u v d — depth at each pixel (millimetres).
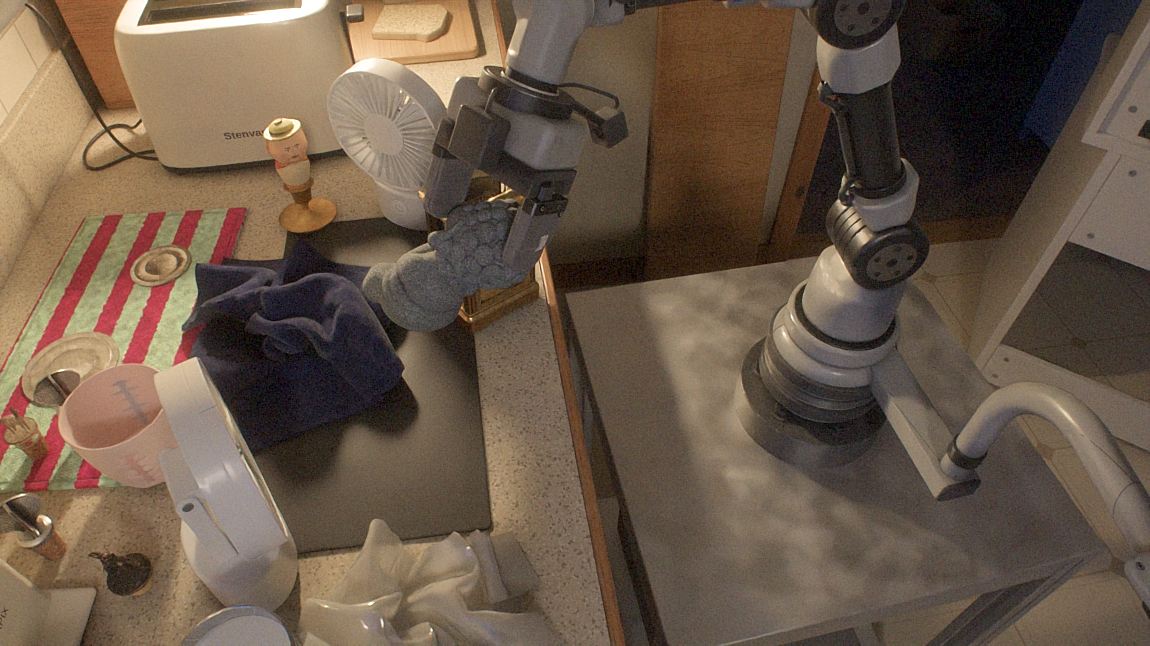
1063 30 3249
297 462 643
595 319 992
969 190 2419
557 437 667
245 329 699
